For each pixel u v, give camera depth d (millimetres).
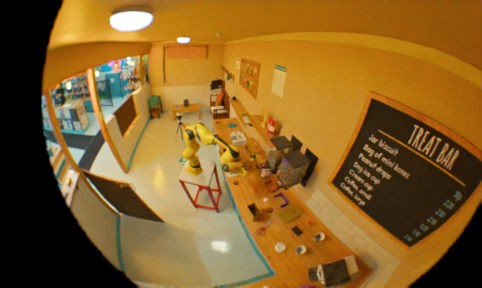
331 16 472
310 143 982
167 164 1940
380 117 520
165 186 1486
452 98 192
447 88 215
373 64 549
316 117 927
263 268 691
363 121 605
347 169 672
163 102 3633
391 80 472
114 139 1122
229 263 685
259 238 674
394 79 458
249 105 2095
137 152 1819
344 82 718
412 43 335
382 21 323
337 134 770
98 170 735
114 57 1157
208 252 758
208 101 4505
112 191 447
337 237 615
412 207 253
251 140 1696
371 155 548
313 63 925
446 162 173
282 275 349
